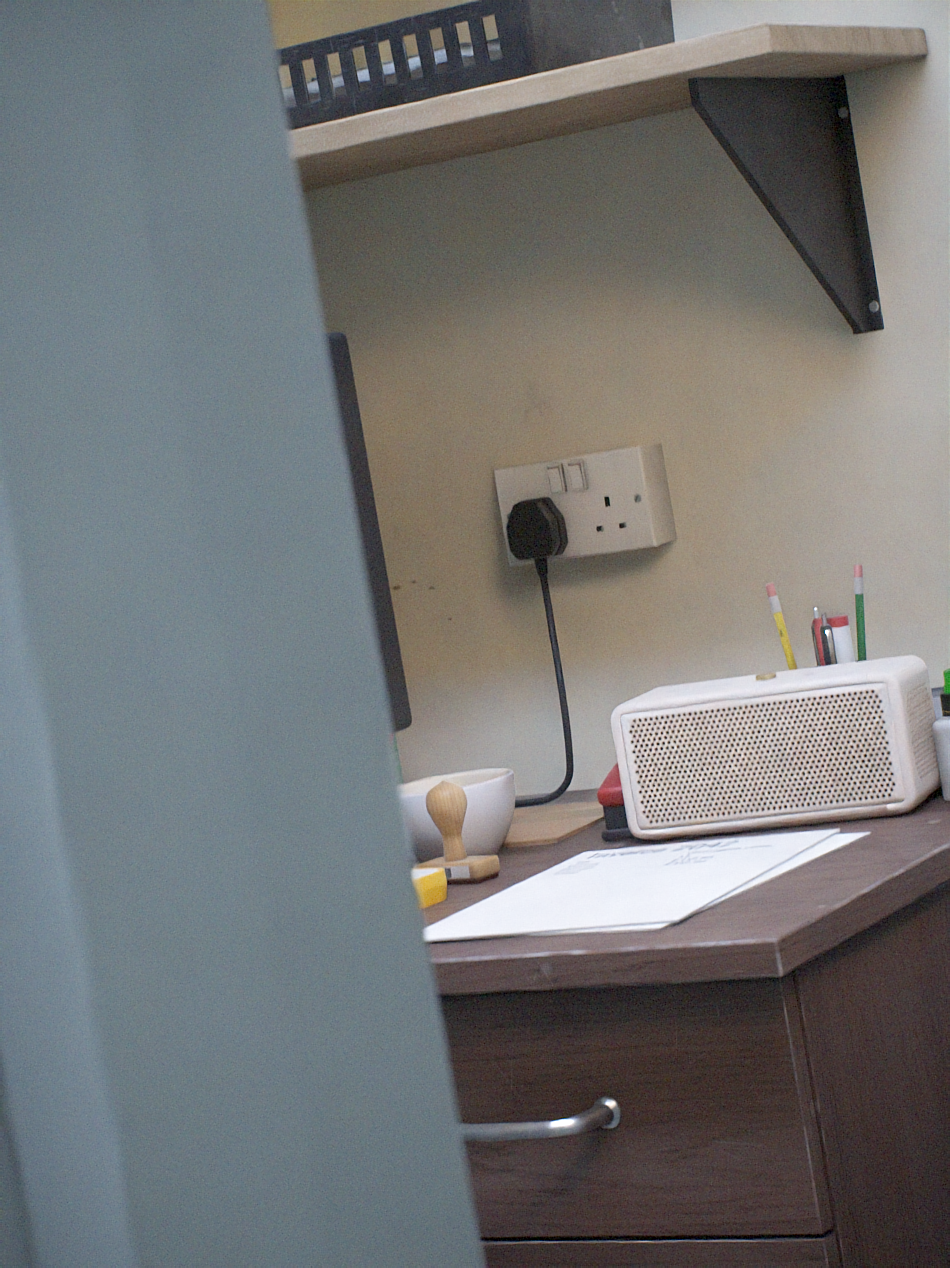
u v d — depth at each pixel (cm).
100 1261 27.1
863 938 208.0
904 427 261.5
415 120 245.9
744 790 238.7
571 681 280.8
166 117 31.1
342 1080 31.9
